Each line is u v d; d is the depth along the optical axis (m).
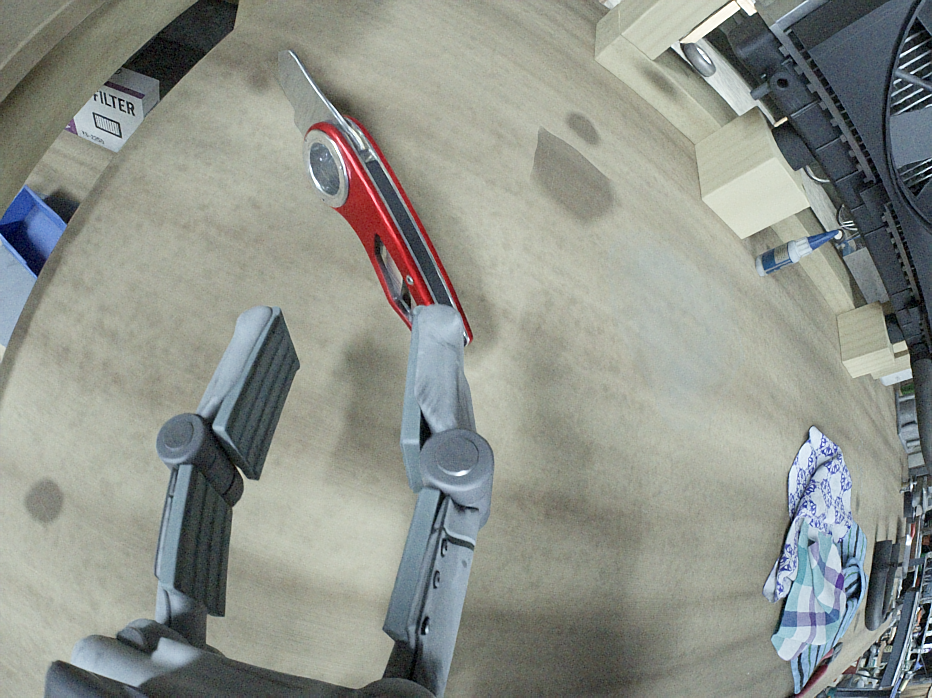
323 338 0.172
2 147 0.114
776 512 0.303
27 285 0.515
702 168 0.364
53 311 0.120
